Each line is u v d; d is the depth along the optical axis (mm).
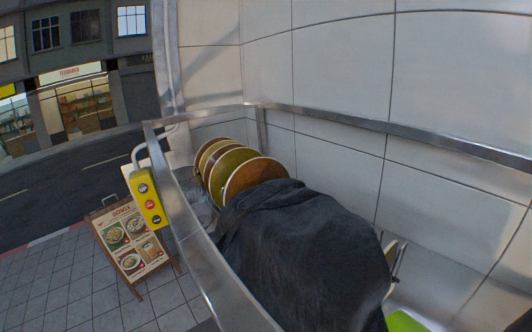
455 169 342
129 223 1239
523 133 243
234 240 379
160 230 2051
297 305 249
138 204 497
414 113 369
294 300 255
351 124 442
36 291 791
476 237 338
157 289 1355
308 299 242
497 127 271
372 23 365
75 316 828
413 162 400
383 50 371
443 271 353
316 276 247
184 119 515
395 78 373
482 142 281
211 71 679
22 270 865
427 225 413
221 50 679
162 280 1454
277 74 614
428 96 340
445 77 308
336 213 323
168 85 530
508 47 222
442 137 316
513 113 247
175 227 115
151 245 1372
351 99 460
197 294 1402
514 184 270
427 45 310
